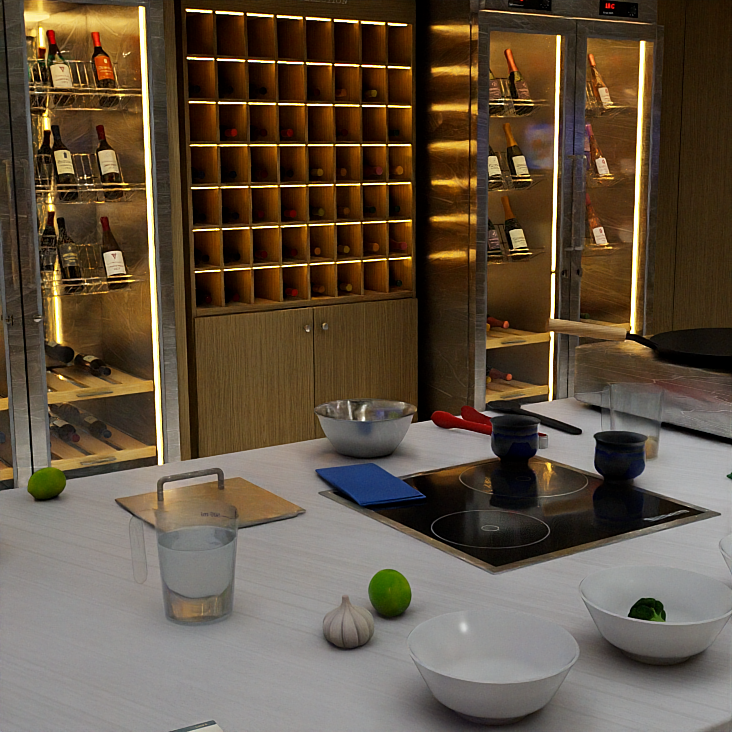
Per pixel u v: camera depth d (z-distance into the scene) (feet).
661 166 22.599
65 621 4.159
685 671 3.717
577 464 6.217
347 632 3.876
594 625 4.086
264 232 17.170
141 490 5.795
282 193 17.559
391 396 18.260
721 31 22.973
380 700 3.535
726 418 6.592
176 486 5.861
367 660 3.817
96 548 4.936
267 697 3.561
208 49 15.952
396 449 6.566
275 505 5.459
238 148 16.549
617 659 3.809
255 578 4.569
